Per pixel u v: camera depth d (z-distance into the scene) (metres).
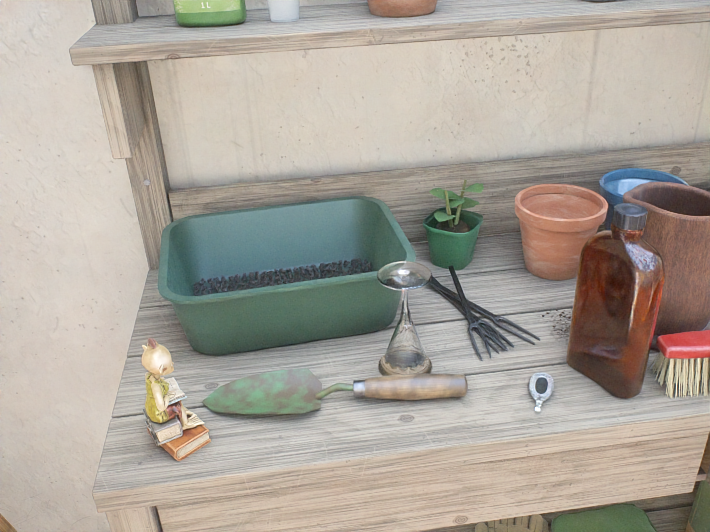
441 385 0.760
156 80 0.984
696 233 0.756
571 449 0.738
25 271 1.098
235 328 0.835
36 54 0.945
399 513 0.782
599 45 1.048
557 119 1.097
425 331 0.891
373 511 0.774
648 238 0.781
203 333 0.831
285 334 0.858
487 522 1.428
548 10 0.852
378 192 1.056
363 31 0.800
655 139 1.139
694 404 0.753
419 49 1.014
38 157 1.013
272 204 1.041
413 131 1.074
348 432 0.735
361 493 0.758
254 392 0.792
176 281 0.891
